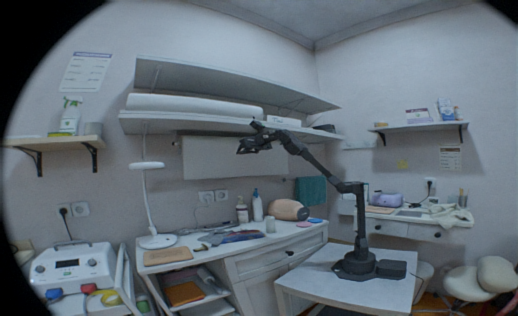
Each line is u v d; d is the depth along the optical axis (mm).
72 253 325
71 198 440
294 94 998
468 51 610
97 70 421
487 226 747
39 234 305
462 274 648
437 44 733
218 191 944
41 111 289
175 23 593
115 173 597
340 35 1210
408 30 822
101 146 500
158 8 472
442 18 598
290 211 999
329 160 1586
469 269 670
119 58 476
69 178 434
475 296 458
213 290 615
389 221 881
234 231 846
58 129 370
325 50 1404
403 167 1155
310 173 1488
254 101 1084
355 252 668
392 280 531
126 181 637
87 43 322
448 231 660
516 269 521
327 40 1319
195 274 716
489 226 737
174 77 601
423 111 919
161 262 444
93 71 409
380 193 1150
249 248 665
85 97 427
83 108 435
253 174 957
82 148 454
